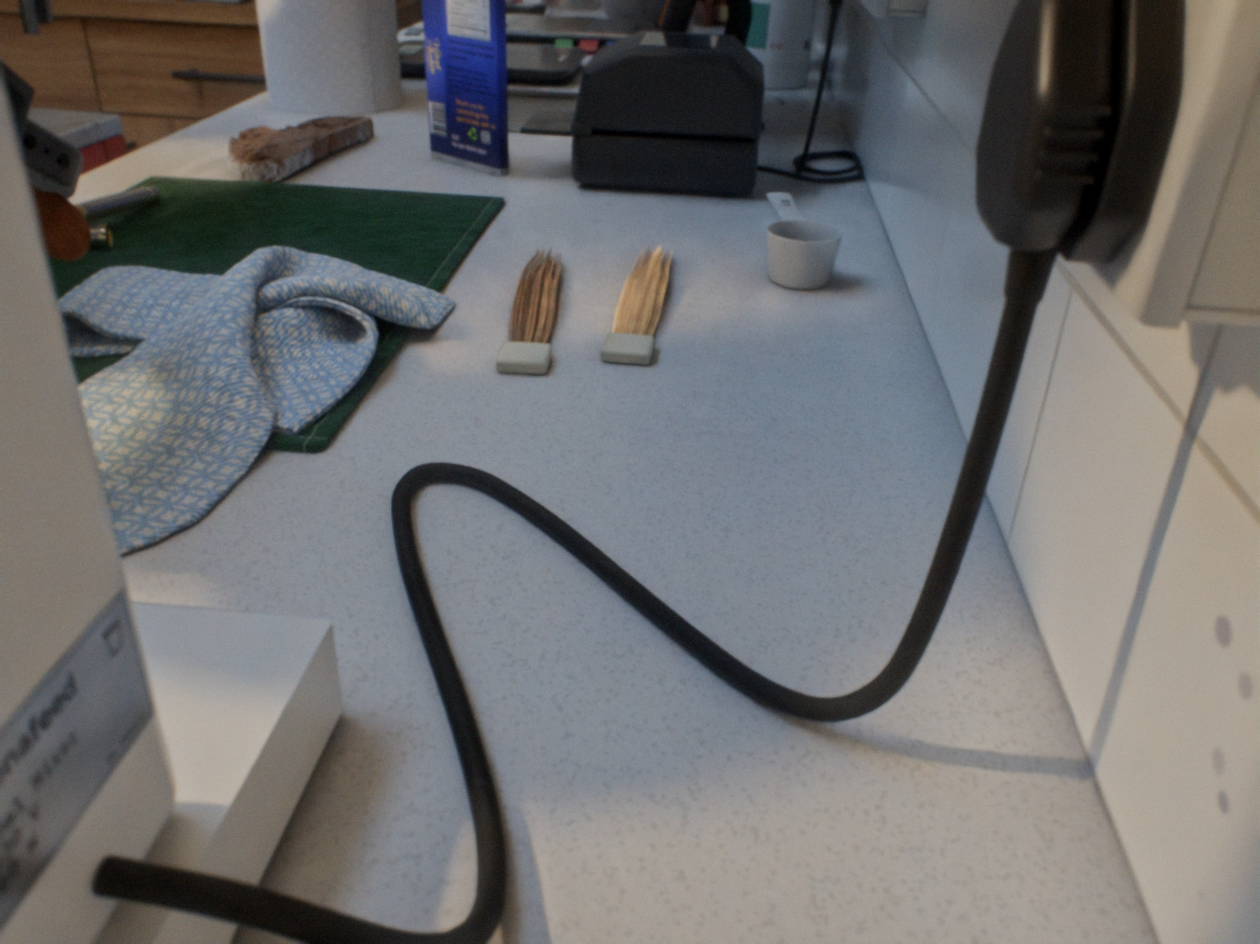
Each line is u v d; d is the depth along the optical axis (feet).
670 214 2.435
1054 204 0.658
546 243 2.213
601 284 2.008
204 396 1.404
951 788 0.925
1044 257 0.730
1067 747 0.975
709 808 0.894
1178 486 0.820
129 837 0.647
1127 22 0.627
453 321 1.818
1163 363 0.865
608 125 2.504
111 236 2.046
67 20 5.584
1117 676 0.908
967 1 1.717
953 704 1.020
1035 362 1.206
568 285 1.997
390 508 1.287
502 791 0.901
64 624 0.563
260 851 0.794
